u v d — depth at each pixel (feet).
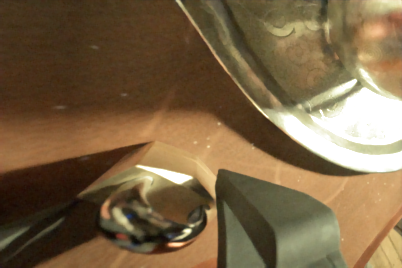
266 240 0.219
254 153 0.516
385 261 4.303
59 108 0.389
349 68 0.459
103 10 0.396
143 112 0.416
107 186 0.323
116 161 0.413
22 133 0.385
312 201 0.266
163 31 0.420
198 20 0.401
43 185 0.396
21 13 0.378
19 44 0.378
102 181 0.321
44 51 0.383
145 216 0.282
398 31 0.330
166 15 0.421
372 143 0.709
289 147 0.562
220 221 0.340
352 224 0.698
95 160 0.405
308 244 0.216
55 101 0.388
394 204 0.801
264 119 0.522
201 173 0.406
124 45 0.403
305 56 0.560
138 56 0.409
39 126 0.387
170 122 0.432
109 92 0.401
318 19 0.573
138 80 0.410
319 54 0.582
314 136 0.554
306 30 0.557
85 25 0.391
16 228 0.290
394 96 0.449
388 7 0.327
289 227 0.216
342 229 0.677
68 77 0.389
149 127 0.421
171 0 0.423
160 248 0.285
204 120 0.458
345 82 0.635
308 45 0.563
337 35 0.427
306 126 0.544
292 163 0.570
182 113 0.439
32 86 0.382
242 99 0.493
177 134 0.439
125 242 0.275
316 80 0.583
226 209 0.337
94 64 0.394
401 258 4.561
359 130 0.678
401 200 0.820
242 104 0.493
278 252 0.200
